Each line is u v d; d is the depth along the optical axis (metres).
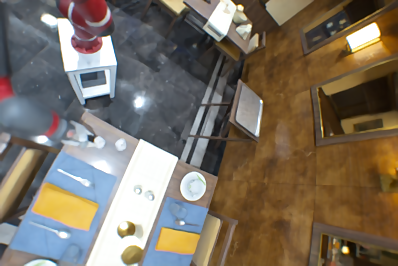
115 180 0.652
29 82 1.012
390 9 0.740
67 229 0.496
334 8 1.212
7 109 0.232
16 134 0.907
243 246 0.994
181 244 0.719
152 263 0.636
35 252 0.415
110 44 0.878
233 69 2.547
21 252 0.393
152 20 1.865
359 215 0.549
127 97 1.494
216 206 1.495
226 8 1.587
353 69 0.874
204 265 0.741
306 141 1.009
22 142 0.443
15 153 0.882
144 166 0.746
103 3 0.406
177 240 0.717
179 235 0.733
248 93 1.376
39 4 1.124
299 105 1.210
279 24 2.114
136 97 1.547
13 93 0.301
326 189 0.741
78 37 0.690
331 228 0.610
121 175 0.676
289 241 0.762
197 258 0.810
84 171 0.589
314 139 0.958
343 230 0.562
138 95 1.563
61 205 0.498
